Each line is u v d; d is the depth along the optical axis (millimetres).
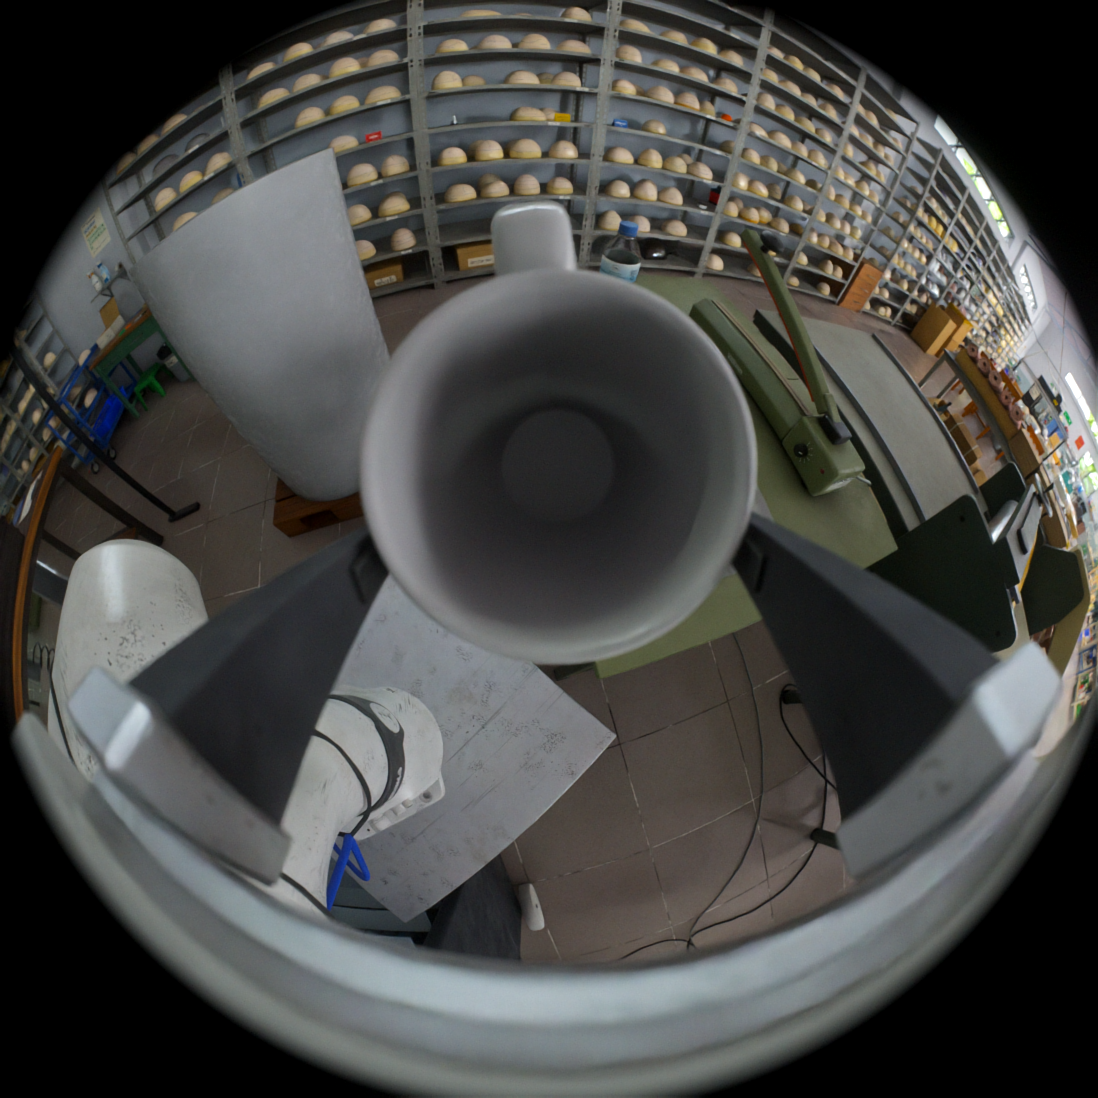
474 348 83
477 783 367
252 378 659
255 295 496
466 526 120
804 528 443
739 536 70
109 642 63
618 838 938
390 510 76
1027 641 397
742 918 745
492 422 140
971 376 1204
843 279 2333
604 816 972
